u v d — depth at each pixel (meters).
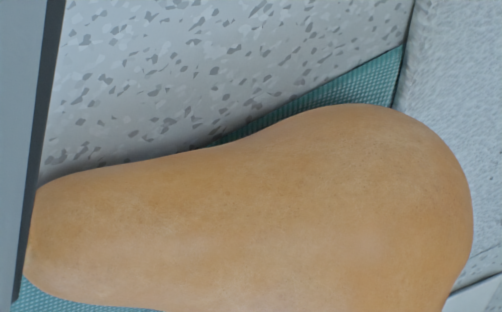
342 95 0.384
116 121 0.341
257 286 0.333
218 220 0.328
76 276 0.323
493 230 0.503
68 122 0.331
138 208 0.325
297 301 0.336
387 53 0.382
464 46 0.391
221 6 0.329
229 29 0.337
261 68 0.357
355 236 0.332
